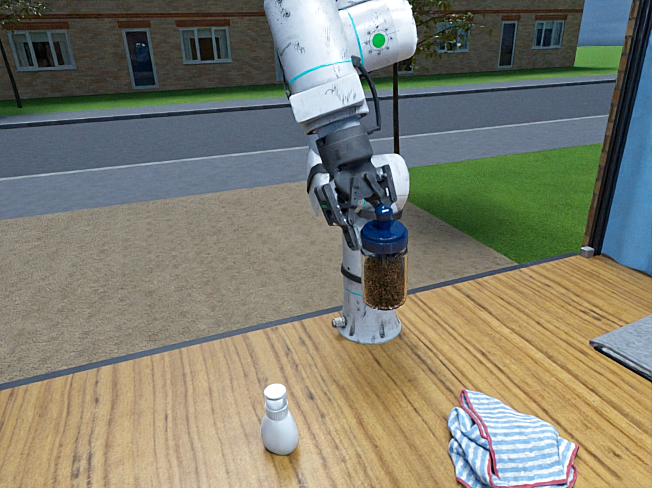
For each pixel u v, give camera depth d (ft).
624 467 2.452
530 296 4.105
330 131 2.088
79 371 3.348
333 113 2.013
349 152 2.072
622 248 4.590
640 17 3.958
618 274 4.431
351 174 2.152
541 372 3.169
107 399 3.055
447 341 3.528
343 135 2.062
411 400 2.960
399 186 3.136
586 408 2.849
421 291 4.267
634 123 4.323
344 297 3.590
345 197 2.160
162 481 2.461
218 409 2.939
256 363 3.354
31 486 2.457
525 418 2.639
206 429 2.788
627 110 4.216
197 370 3.302
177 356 3.460
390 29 2.274
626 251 4.556
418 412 2.862
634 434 2.653
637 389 2.988
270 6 2.018
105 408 2.978
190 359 3.422
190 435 2.748
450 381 3.113
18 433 2.805
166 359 3.431
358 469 2.492
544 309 3.901
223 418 2.866
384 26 2.268
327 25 1.987
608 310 3.857
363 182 2.194
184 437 2.735
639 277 4.364
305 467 2.515
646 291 4.122
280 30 2.018
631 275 4.405
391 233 2.109
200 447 2.663
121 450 2.661
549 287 4.242
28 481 2.487
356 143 2.078
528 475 2.371
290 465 2.530
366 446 2.633
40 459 2.619
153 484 2.446
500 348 3.428
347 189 2.129
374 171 2.245
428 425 2.763
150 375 3.267
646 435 2.643
